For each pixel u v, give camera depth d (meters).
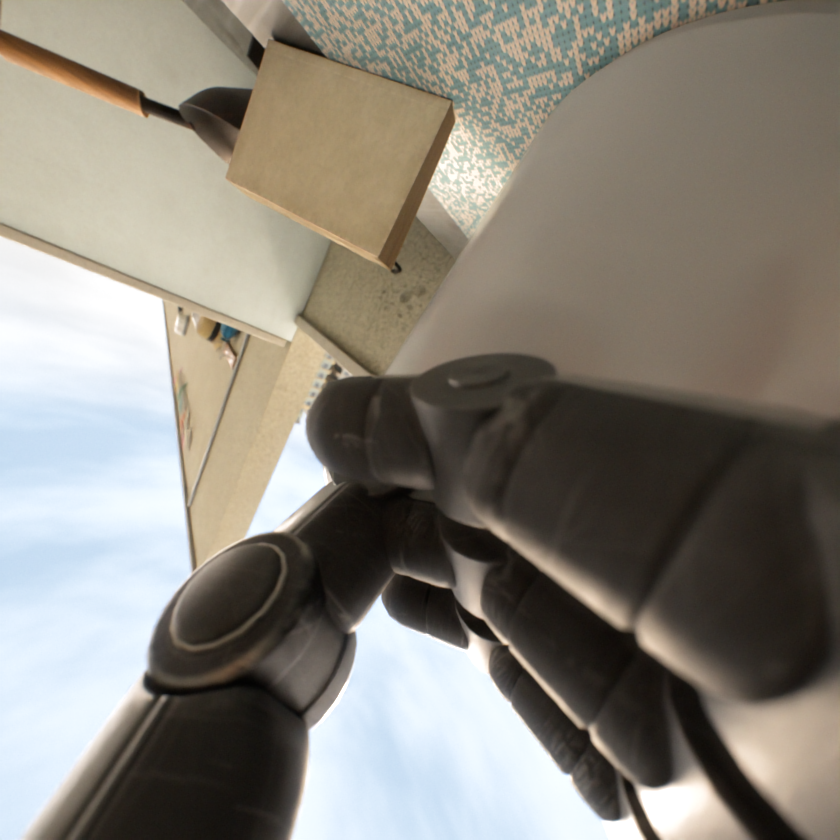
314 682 0.052
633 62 0.113
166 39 0.640
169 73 0.665
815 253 0.088
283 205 0.239
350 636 0.062
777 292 0.091
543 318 0.114
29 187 0.644
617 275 0.103
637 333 0.101
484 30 0.144
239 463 1.362
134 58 0.631
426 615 0.079
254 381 1.381
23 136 0.608
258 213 0.883
